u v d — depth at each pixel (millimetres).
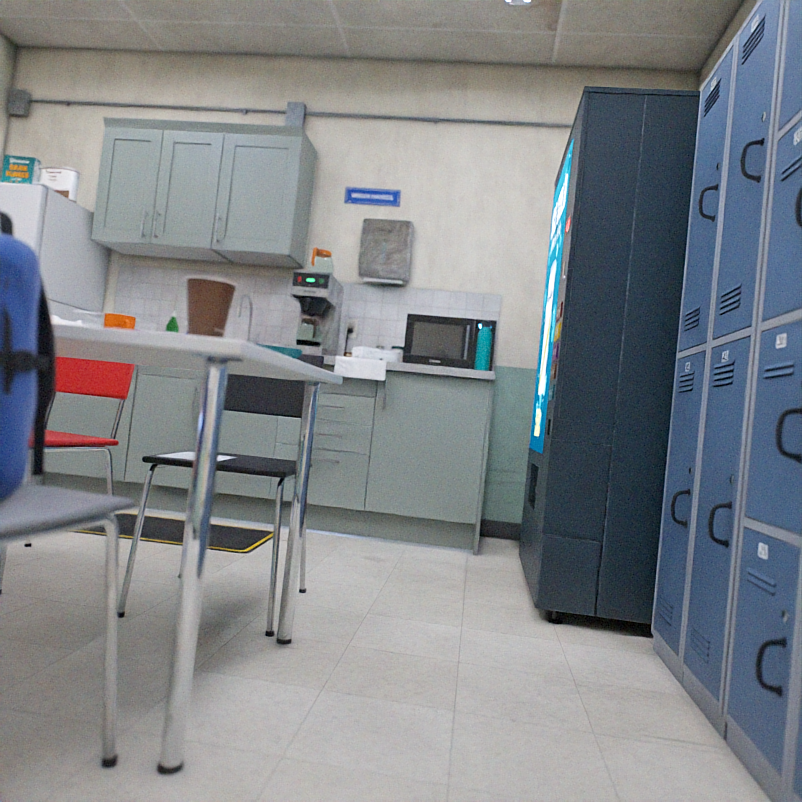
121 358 1654
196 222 3746
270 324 3995
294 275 3514
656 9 3266
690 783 1256
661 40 3512
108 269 4150
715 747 1418
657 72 3791
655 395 2171
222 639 1747
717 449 1643
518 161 3865
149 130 3798
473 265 3870
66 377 2453
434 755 1259
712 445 1681
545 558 2190
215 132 3749
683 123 2200
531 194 3847
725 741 1453
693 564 1732
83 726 1230
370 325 3919
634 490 2166
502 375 3820
